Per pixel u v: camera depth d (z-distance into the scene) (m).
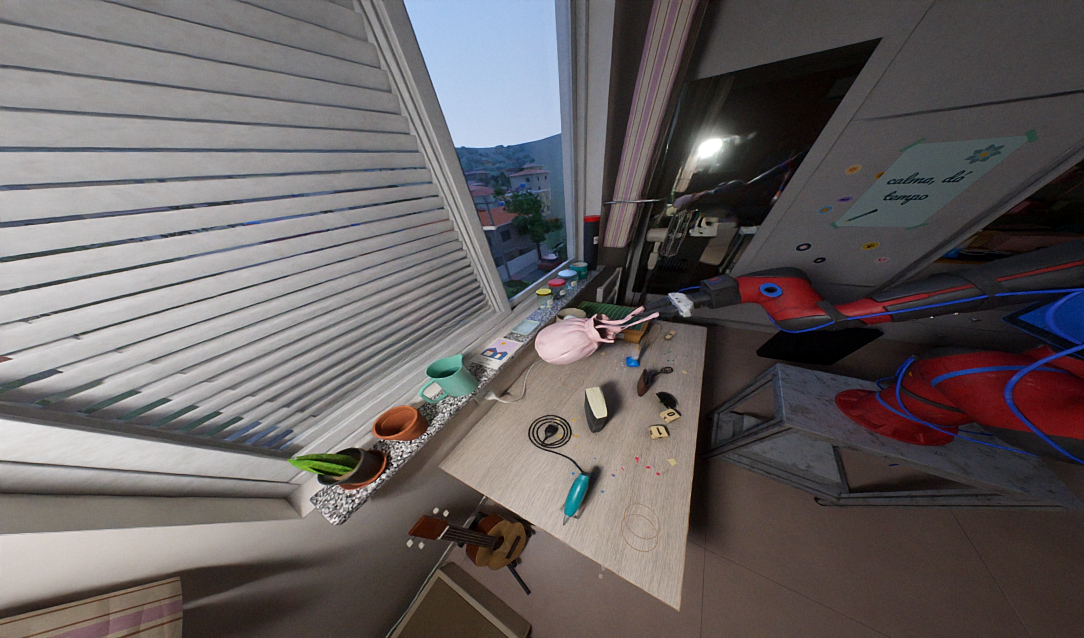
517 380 0.903
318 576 0.457
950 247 1.136
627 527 0.506
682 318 2.150
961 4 0.743
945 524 0.891
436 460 0.656
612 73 0.733
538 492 0.578
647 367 0.895
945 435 0.571
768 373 0.895
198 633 0.323
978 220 1.055
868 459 1.094
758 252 1.505
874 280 1.380
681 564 0.453
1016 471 0.532
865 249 1.288
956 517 0.904
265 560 0.364
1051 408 0.349
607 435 0.684
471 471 0.635
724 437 1.122
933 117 0.910
